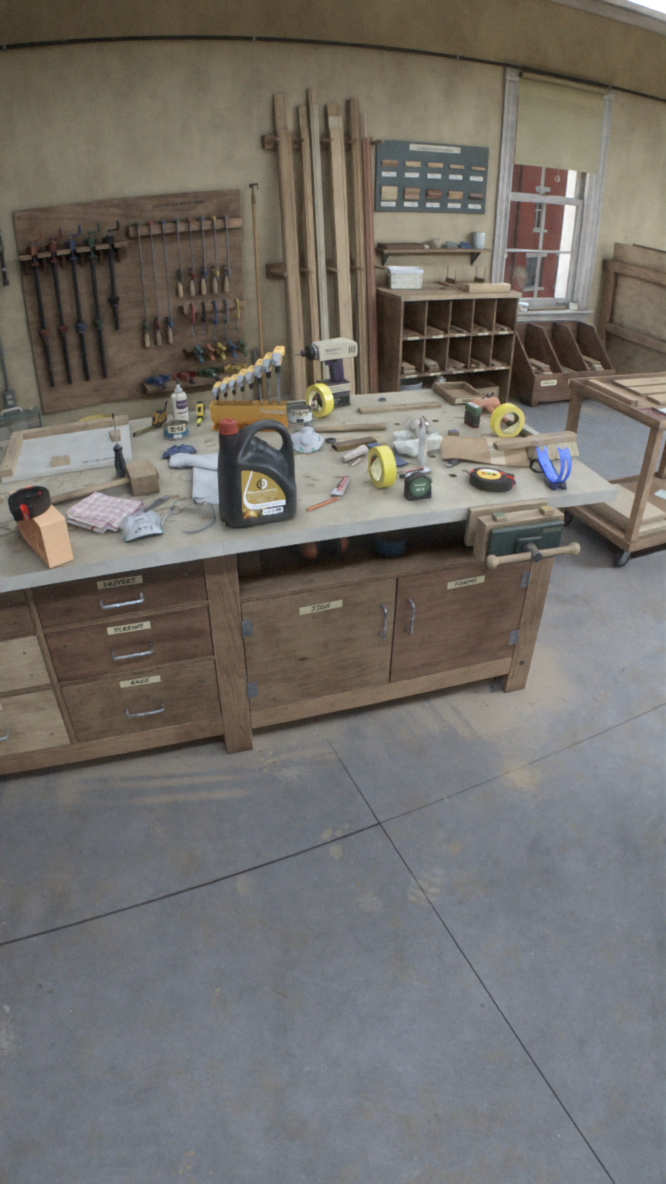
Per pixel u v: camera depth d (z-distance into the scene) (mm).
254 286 4313
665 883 1828
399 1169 1244
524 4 3759
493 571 2153
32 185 3402
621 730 2351
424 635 2223
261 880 1882
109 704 2009
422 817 2066
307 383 4876
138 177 3624
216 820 2054
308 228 4089
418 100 3959
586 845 1958
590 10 3910
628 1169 1199
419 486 1868
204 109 3531
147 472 1909
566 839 1980
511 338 4811
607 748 2282
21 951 1657
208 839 1995
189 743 2315
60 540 1592
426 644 2249
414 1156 1267
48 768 2202
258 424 1658
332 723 2399
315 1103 1372
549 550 1812
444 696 2510
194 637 1962
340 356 2415
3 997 1543
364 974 1647
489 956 1679
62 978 1604
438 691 2532
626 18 4016
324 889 1860
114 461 1998
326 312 4409
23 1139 1255
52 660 1862
